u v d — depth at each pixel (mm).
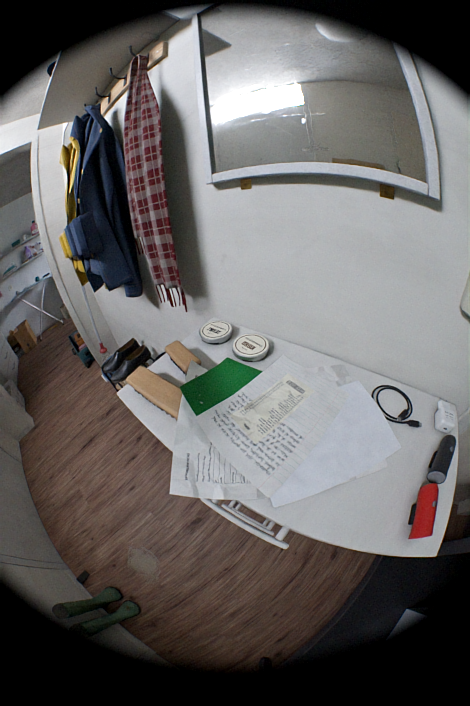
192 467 212
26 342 1803
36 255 1752
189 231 400
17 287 1664
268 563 440
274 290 367
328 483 180
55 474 698
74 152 314
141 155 267
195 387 281
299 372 333
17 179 593
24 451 742
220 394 299
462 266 126
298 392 298
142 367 326
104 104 177
